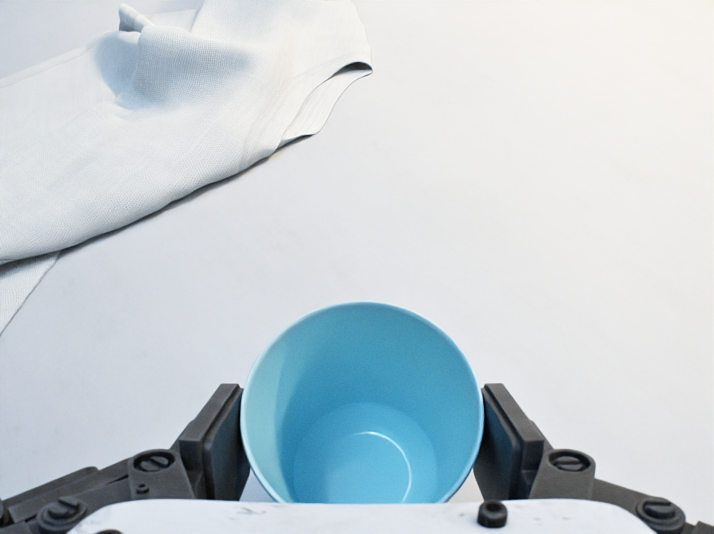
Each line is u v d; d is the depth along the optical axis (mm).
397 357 184
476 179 331
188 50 354
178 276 291
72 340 266
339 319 164
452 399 168
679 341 257
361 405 230
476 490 218
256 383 148
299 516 74
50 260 298
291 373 174
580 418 235
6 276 291
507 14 466
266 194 327
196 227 312
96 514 72
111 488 100
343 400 223
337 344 178
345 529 70
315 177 335
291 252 299
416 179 331
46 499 112
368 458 225
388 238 303
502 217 311
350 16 460
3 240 280
